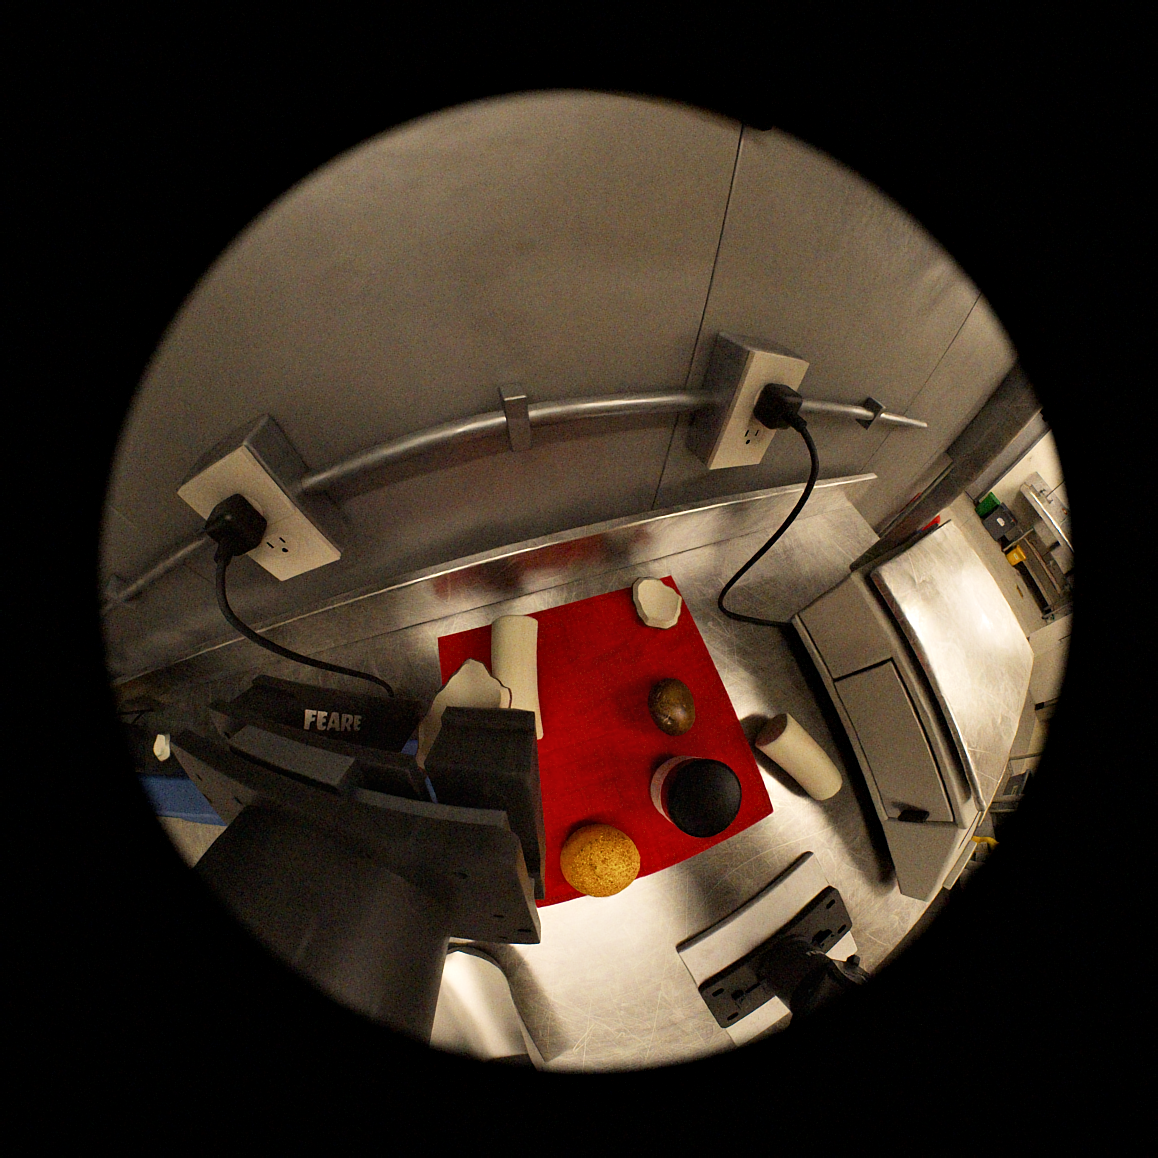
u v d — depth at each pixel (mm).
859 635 232
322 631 272
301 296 75
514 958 151
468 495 246
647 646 330
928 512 219
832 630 268
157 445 71
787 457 340
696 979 129
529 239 99
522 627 289
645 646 330
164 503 98
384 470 192
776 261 122
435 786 54
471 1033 87
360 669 300
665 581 376
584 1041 93
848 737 251
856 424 311
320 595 271
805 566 398
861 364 214
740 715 289
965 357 197
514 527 303
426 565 303
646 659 322
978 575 213
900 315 152
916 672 175
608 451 256
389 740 111
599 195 83
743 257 121
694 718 261
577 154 62
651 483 312
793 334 180
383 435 169
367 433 162
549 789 249
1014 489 1625
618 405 192
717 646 332
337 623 271
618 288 135
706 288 141
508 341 149
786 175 65
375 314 104
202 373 68
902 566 211
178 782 67
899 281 118
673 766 220
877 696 212
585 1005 121
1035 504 1224
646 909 184
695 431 248
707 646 332
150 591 129
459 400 172
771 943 137
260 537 123
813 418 283
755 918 161
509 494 263
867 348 194
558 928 173
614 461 269
